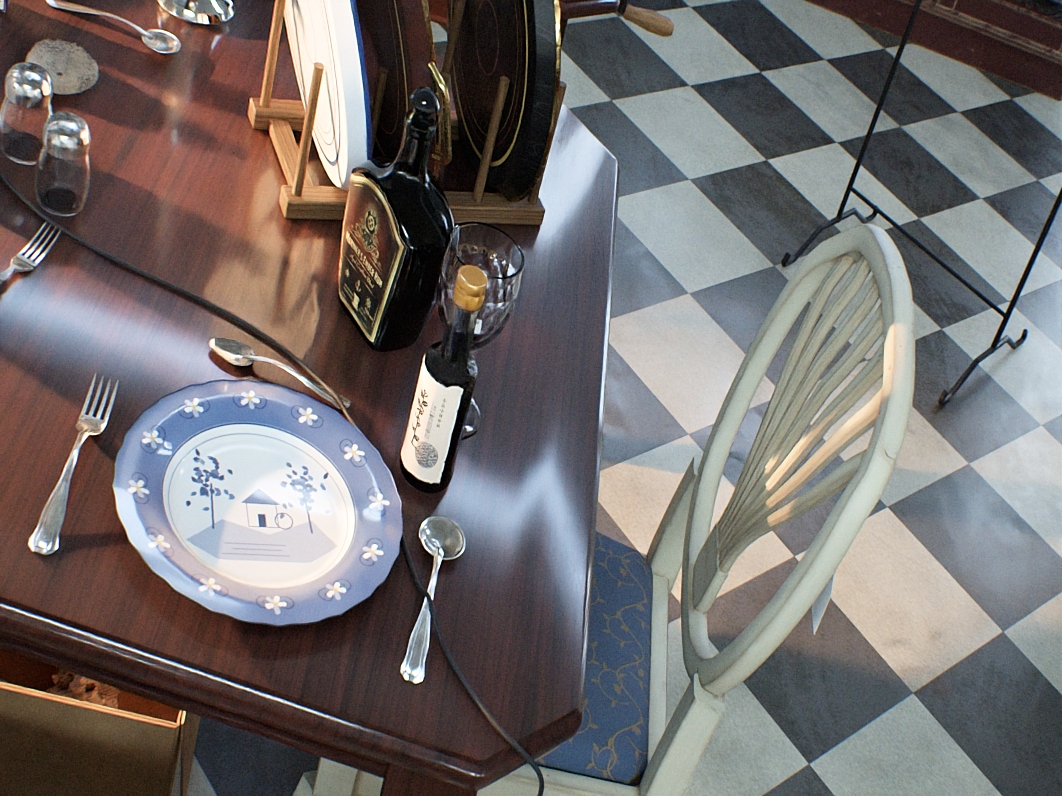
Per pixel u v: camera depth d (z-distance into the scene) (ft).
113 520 4.224
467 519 4.667
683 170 12.201
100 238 5.060
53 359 4.593
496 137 5.673
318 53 5.304
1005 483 10.531
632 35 13.634
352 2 4.911
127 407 4.548
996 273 12.633
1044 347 12.020
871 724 8.474
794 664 8.617
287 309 5.105
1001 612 9.525
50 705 6.026
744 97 13.463
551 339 5.450
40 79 5.105
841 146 13.384
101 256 4.997
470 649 4.302
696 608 5.697
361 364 5.025
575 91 12.564
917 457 10.420
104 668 4.350
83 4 6.039
